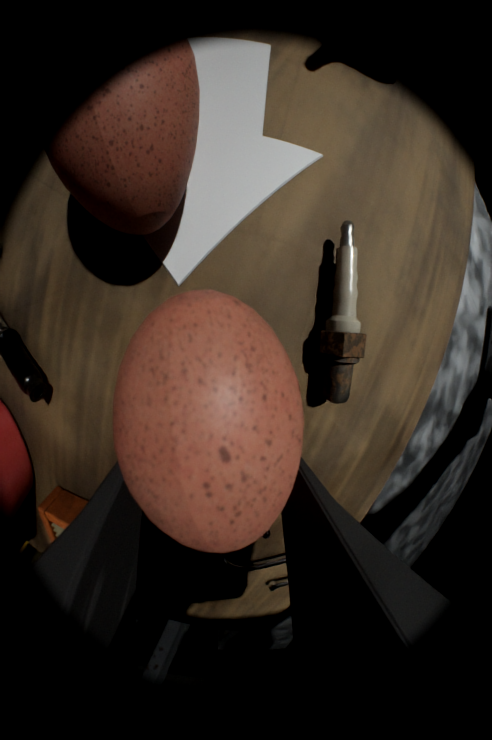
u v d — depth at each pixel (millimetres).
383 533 217
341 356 68
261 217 71
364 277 83
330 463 104
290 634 275
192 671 1503
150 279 71
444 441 196
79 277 65
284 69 53
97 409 78
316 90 58
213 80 51
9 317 59
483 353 175
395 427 107
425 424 178
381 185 73
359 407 98
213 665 924
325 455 102
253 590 127
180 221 66
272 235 74
